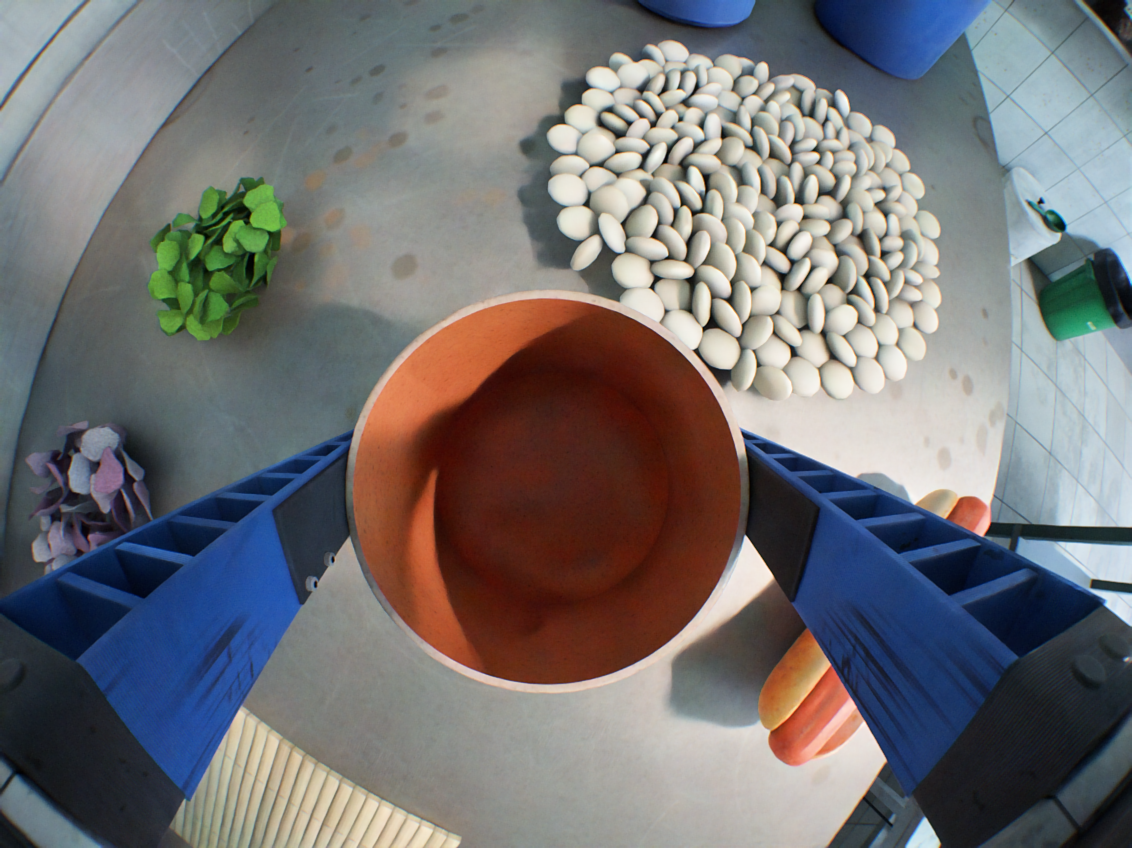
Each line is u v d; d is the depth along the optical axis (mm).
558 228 175
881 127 169
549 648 99
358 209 177
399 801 145
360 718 150
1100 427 1039
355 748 148
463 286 172
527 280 172
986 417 164
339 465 81
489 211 176
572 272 172
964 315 171
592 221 161
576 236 160
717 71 172
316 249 175
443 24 195
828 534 57
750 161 168
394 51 192
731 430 83
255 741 143
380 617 156
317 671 153
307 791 140
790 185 157
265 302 172
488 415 162
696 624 79
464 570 139
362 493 87
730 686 152
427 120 184
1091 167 599
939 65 201
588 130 170
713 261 159
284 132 186
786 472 72
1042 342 1084
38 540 127
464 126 183
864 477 161
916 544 53
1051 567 769
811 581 61
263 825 135
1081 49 331
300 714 150
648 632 89
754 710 150
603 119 165
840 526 54
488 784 147
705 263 163
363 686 152
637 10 196
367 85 189
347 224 176
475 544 156
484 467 161
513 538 158
